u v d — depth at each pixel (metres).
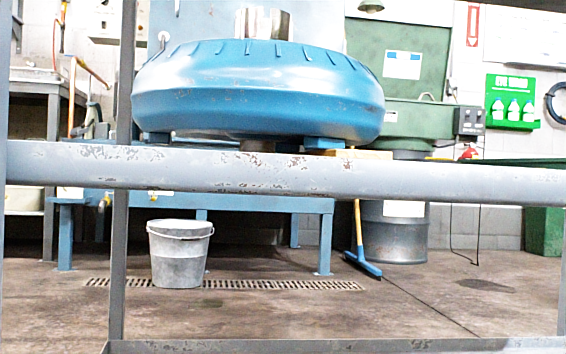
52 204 2.408
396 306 1.924
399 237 2.809
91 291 1.924
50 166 0.325
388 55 3.224
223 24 2.267
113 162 0.331
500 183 0.374
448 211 3.510
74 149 0.327
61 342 1.377
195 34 2.249
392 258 2.814
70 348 1.337
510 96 3.536
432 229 3.497
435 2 3.442
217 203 2.335
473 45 3.488
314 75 0.482
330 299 1.982
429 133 2.767
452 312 1.875
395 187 0.361
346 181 0.356
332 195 0.356
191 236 1.997
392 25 3.186
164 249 2.002
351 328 1.628
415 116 2.751
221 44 0.491
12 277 2.077
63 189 2.077
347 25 3.147
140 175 0.334
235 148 2.338
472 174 0.370
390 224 2.807
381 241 2.830
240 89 0.469
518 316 1.860
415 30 3.214
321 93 0.483
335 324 1.663
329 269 2.435
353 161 0.356
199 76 0.480
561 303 1.031
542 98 3.593
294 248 3.203
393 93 3.284
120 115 0.870
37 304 1.718
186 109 0.487
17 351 1.296
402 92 3.291
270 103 0.472
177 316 1.666
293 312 1.779
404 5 3.408
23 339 1.384
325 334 1.557
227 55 0.481
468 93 3.501
